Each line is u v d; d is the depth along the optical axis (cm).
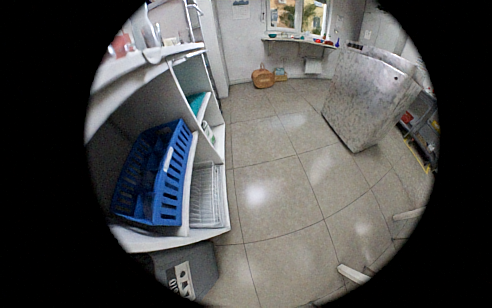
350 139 86.7
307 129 115.0
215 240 50.1
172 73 27.0
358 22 112.0
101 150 17.4
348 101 79.0
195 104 66.1
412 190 44.4
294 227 56.1
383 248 25.9
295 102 152.8
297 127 117.6
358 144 78.5
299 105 147.2
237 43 149.3
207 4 60.7
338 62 77.1
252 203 69.1
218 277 30.7
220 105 130.7
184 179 32.2
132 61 9.1
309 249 44.2
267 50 170.3
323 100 158.5
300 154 94.6
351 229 46.7
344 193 66.4
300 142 103.6
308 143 102.3
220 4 87.4
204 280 21.1
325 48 172.3
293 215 61.7
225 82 152.3
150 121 36.3
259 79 174.4
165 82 27.8
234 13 105.3
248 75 204.1
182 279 13.1
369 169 75.6
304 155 93.6
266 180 80.6
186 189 30.0
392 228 33.0
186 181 32.0
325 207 62.2
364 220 47.9
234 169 87.6
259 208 66.6
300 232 53.2
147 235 11.6
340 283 20.8
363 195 61.4
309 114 133.0
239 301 19.6
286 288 26.6
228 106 152.4
